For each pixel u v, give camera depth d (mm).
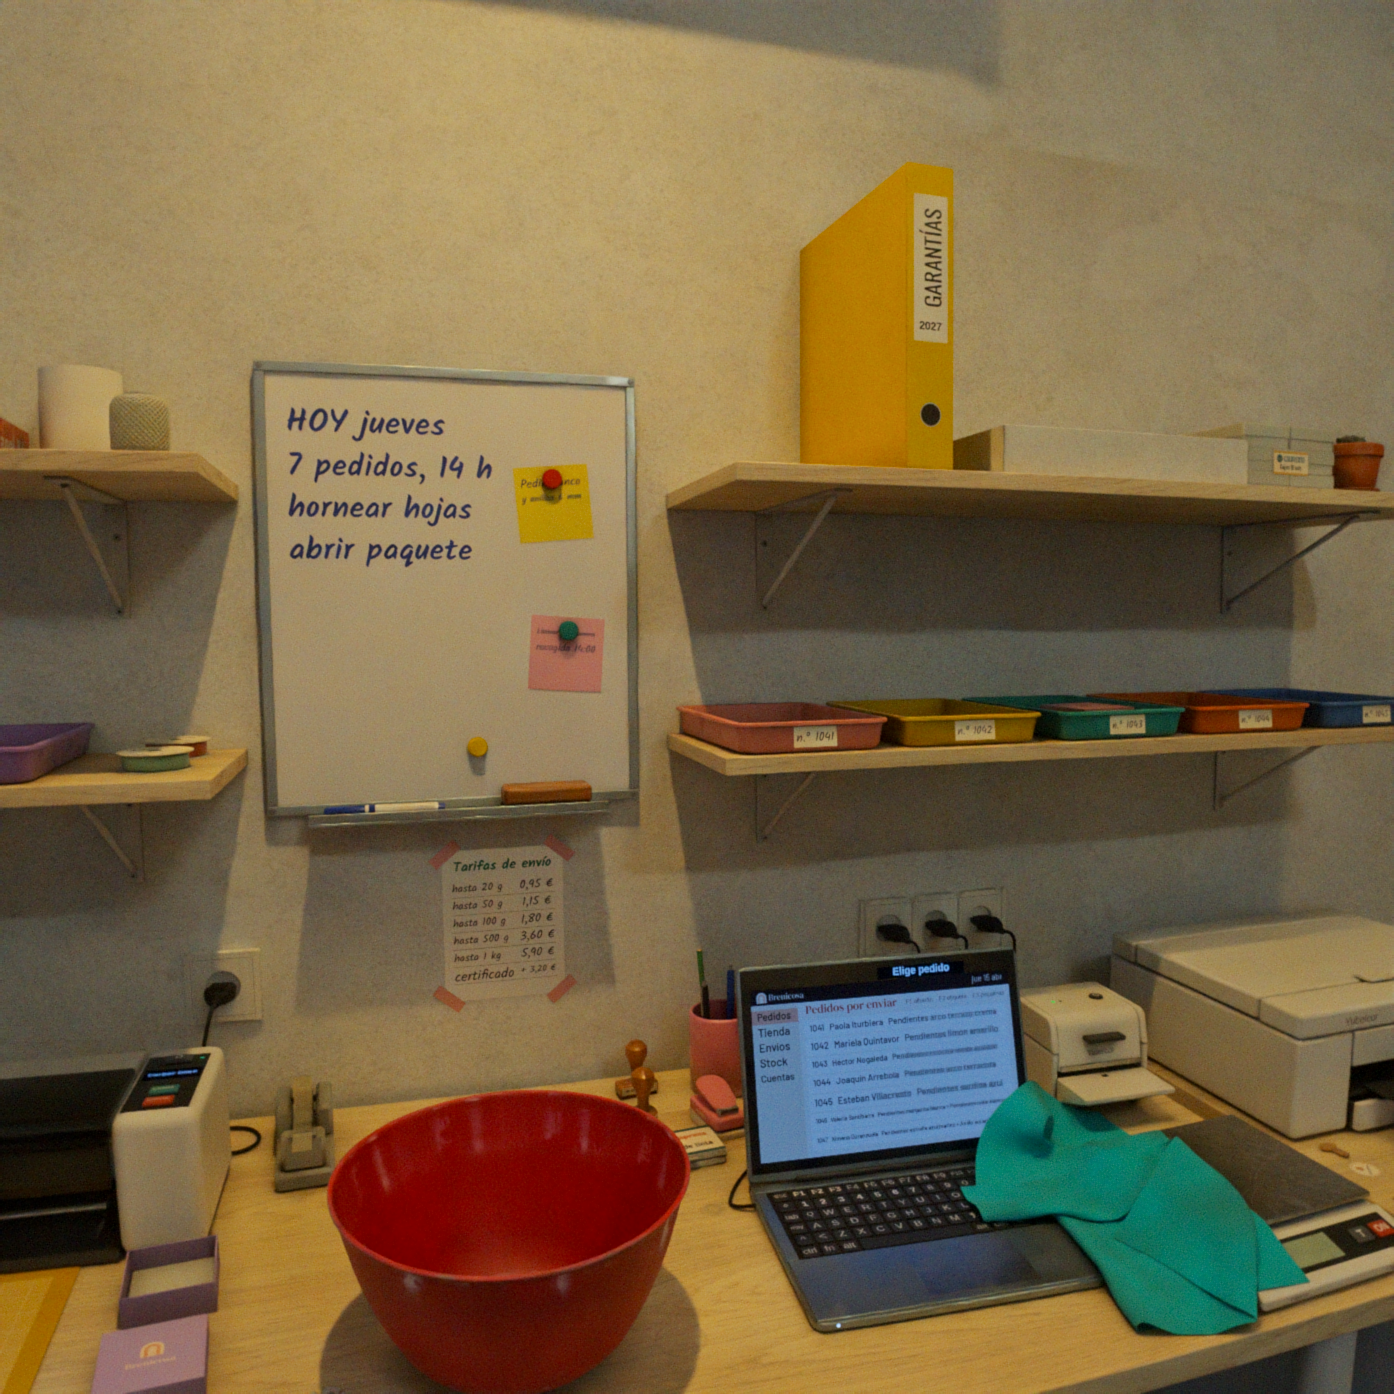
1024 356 1427
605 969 1333
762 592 1345
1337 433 1586
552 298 1250
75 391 1023
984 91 1381
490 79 1209
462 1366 717
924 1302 859
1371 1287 872
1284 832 1616
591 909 1322
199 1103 960
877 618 1397
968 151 1381
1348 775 1644
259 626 1190
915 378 1076
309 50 1153
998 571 1441
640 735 1322
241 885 1206
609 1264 714
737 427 1324
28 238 1092
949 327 1083
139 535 1148
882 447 1130
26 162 1085
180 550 1160
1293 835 1622
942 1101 1099
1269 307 1533
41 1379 770
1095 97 1427
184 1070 1018
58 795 922
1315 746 1393
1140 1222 941
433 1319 700
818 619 1374
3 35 1068
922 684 1423
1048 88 1406
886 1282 887
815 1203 1016
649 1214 879
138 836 1167
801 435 1335
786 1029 1081
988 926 1424
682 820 1345
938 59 1359
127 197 1116
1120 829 1530
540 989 1311
